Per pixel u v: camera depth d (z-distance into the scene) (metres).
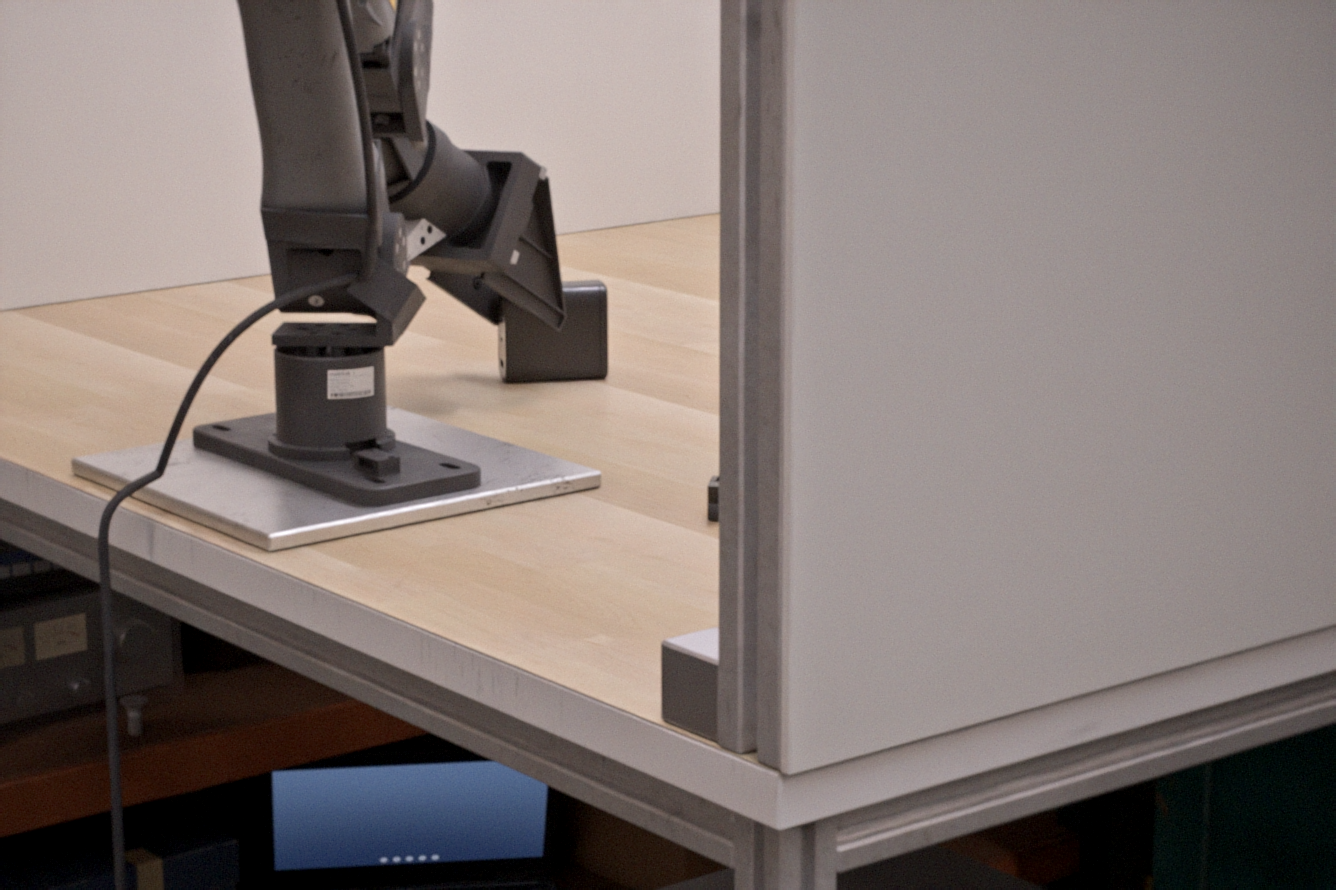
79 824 2.721
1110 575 1.306
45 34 2.156
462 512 1.614
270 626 1.568
